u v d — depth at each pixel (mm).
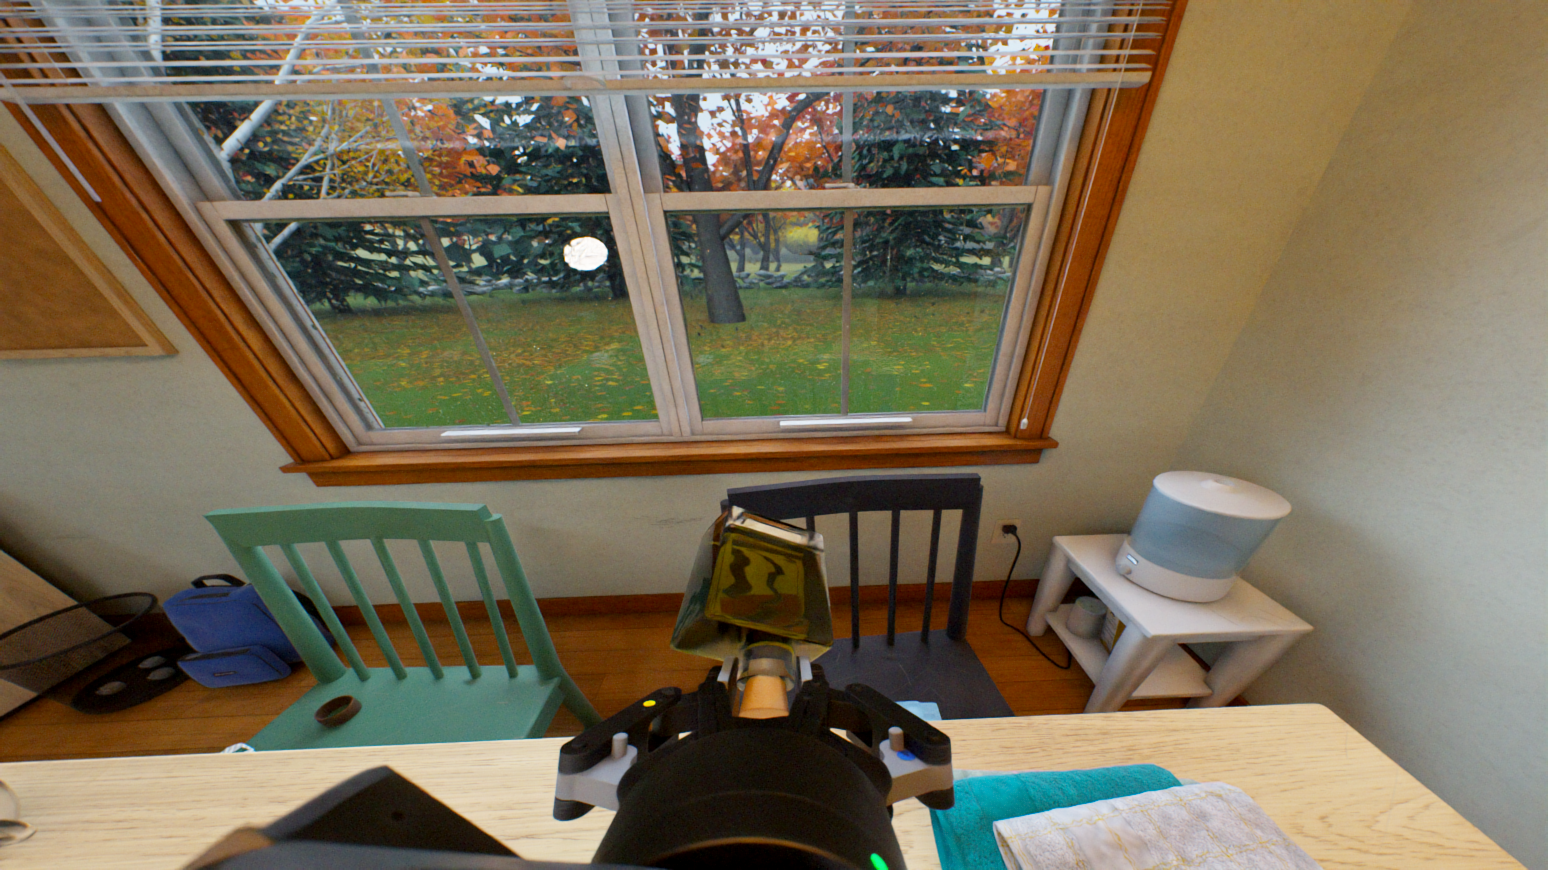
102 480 1074
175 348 905
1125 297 918
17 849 340
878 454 1095
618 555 1276
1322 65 721
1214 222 845
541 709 704
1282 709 423
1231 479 879
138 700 1135
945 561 1339
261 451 1045
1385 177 723
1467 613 661
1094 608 1106
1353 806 347
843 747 153
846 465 1110
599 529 1219
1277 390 900
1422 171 681
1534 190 582
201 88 641
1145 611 873
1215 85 730
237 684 1152
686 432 1104
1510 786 629
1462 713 671
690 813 92
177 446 1030
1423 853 319
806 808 94
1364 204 751
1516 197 596
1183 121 755
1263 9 681
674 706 191
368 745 652
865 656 782
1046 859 285
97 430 1000
